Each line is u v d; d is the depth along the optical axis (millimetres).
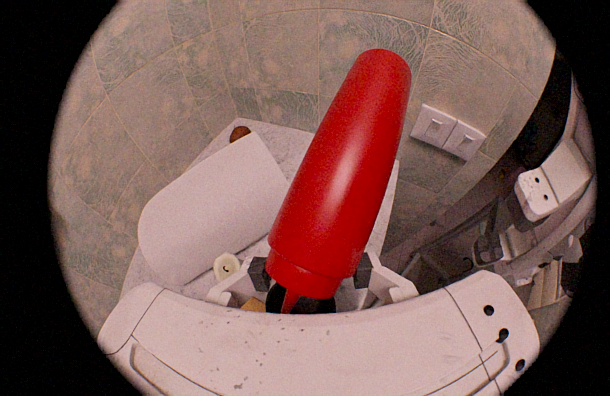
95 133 94
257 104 463
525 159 1589
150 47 137
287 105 429
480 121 232
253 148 269
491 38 96
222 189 231
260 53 315
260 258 94
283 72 346
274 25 245
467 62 165
